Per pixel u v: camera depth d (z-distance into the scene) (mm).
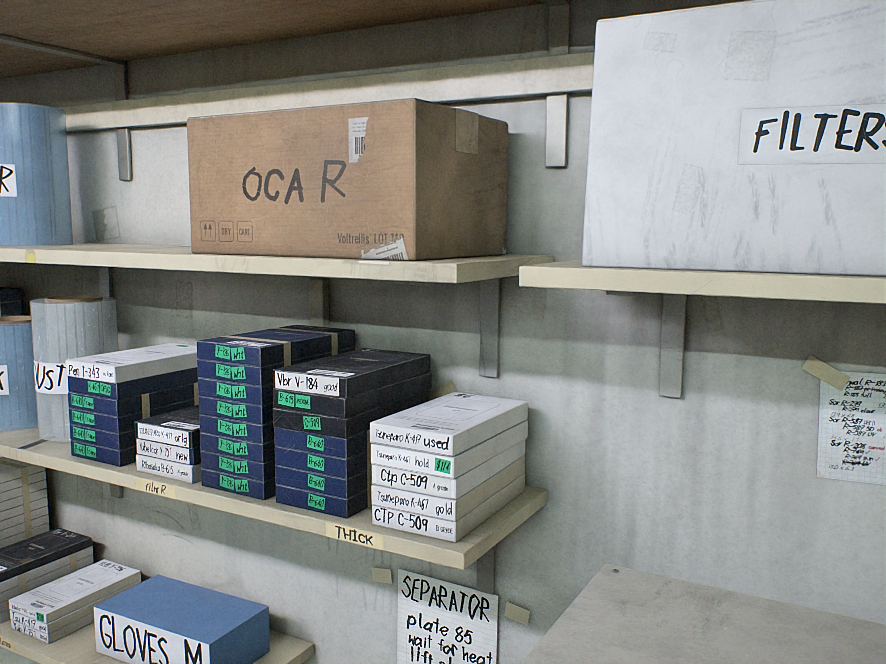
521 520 885
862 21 548
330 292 1079
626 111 635
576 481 934
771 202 588
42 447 1110
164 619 1093
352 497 855
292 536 1166
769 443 823
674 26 611
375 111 746
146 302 1261
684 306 841
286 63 1070
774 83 579
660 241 632
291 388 863
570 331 916
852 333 773
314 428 854
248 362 890
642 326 874
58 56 1183
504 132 884
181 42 1086
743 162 594
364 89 993
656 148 626
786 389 809
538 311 933
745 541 847
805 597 823
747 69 587
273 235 827
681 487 874
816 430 799
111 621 1115
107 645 1125
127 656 1108
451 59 950
